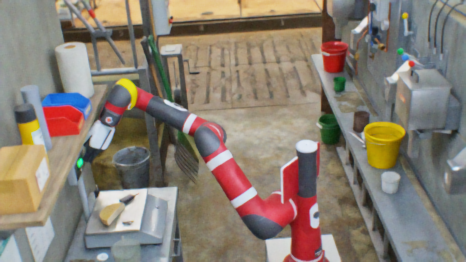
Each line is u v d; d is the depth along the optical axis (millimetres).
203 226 3822
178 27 7732
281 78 6186
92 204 2619
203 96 5850
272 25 7749
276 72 6340
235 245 3618
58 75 2353
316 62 4625
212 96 5835
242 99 5711
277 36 7537
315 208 2129
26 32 2018
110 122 2142
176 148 4276
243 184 2052
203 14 7935
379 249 3421
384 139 3165
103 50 7452
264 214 2040
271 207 2070
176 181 4368
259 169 4453
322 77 4321
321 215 3851
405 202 2773
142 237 2285
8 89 1825
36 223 1523
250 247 3590
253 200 2046
